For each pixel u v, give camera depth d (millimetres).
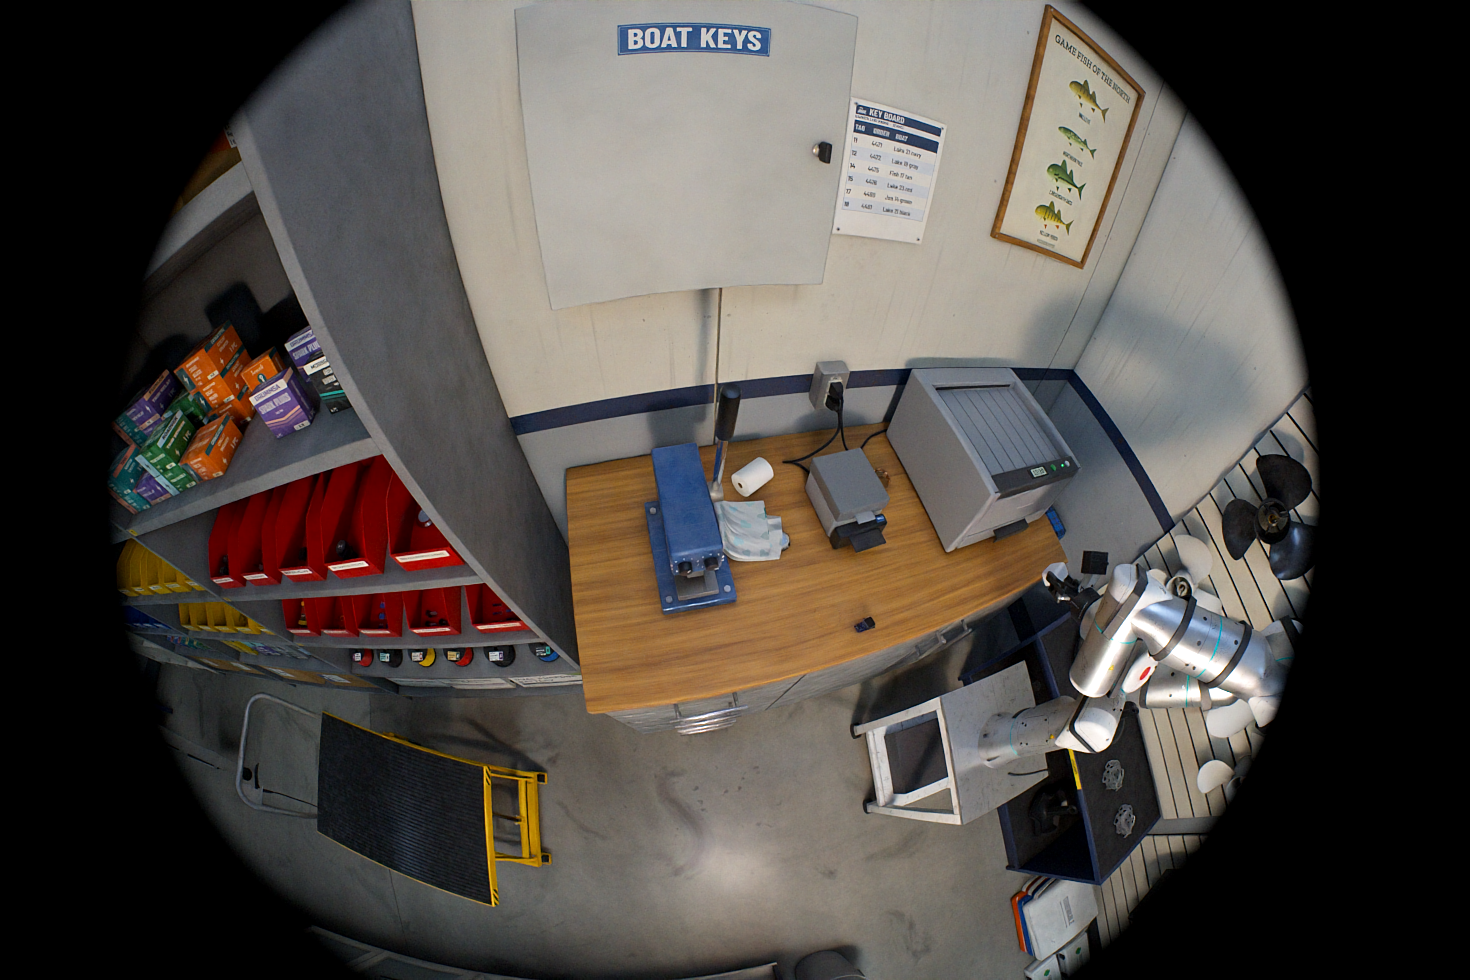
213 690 1026
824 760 1406
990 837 1069
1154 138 367
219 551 516
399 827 644
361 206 260
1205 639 247
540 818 1199
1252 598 410
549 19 241
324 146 165
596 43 291
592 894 1008
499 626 876
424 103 316
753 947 873
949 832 1131
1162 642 311
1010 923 736
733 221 573
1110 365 980
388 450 385
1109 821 598
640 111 396
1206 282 464
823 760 1407
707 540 735
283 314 462
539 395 879
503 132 421
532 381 845
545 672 1173
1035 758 713
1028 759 716
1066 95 364
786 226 592
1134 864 520
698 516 763
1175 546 749
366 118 208
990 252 759
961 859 1032
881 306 871
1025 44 296
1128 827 539
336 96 148
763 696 1048
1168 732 629
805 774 1374
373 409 345
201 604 674
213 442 298
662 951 853
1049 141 477
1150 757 674
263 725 1056
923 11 293
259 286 385
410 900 781
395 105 251
